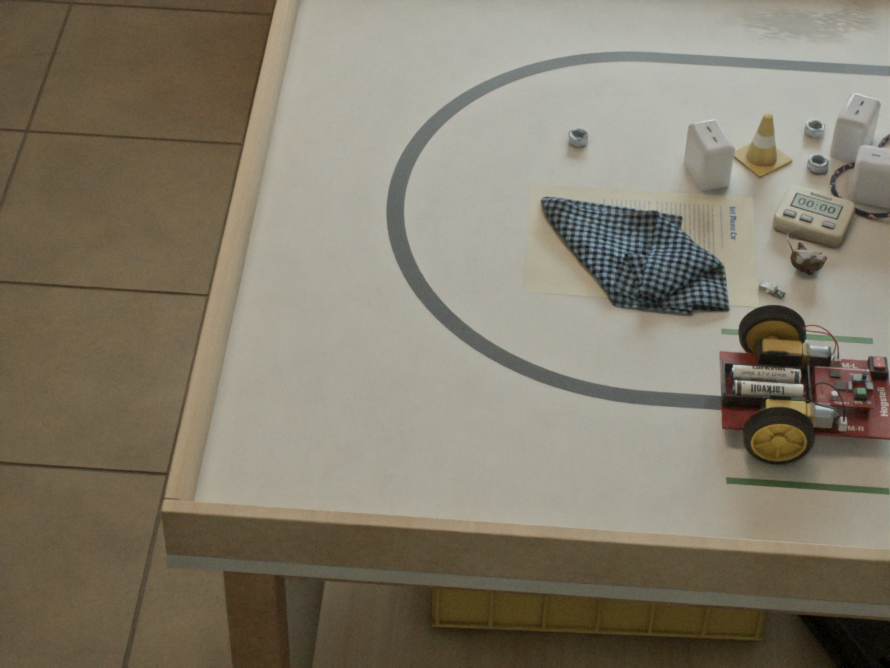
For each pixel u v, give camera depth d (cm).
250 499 182.8
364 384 193.3
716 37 233.9
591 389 193.4
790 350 191.6
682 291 202.3
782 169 217.2
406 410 191.0
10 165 298.1
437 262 205.7
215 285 194.1
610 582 176.2
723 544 172.4
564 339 198.2
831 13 237.6
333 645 218.0
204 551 177.4
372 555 176.0
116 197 293.5
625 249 206.5
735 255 207.2
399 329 198.7
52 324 274.6
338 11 236.2
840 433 187.1
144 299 278.4
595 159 217.8
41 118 306.1
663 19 236.2
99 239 286.9
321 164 216.4
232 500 182.7
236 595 188.1
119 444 259.2
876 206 213.1
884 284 204.6
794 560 172.2
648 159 218.0
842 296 203.2
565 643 218.8
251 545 176.3
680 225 210.2
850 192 213.1
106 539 248.1
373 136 219.9
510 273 204.8
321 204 211.8
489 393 192.8
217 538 175.9
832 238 207.3
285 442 187.8
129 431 260.9
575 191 214.0
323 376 194.0
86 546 247.2
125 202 292.7
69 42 319.7
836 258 207.2
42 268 282.5
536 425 189.9
